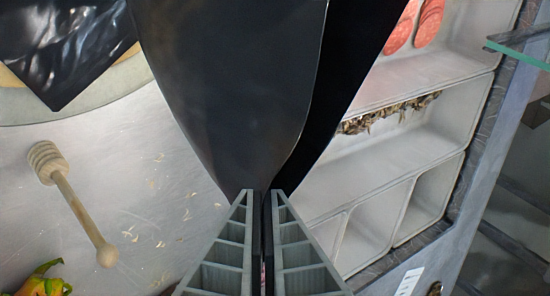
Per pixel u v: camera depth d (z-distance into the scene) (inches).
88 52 13.24
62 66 12.78
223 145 6.36
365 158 33.95
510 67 35.92
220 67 6.43
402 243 36.66
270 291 4.46
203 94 6.66
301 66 5.37
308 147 5.81
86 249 16.50
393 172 32.96
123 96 14.65
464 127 37.98
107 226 16.72
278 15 5.63
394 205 34.97
